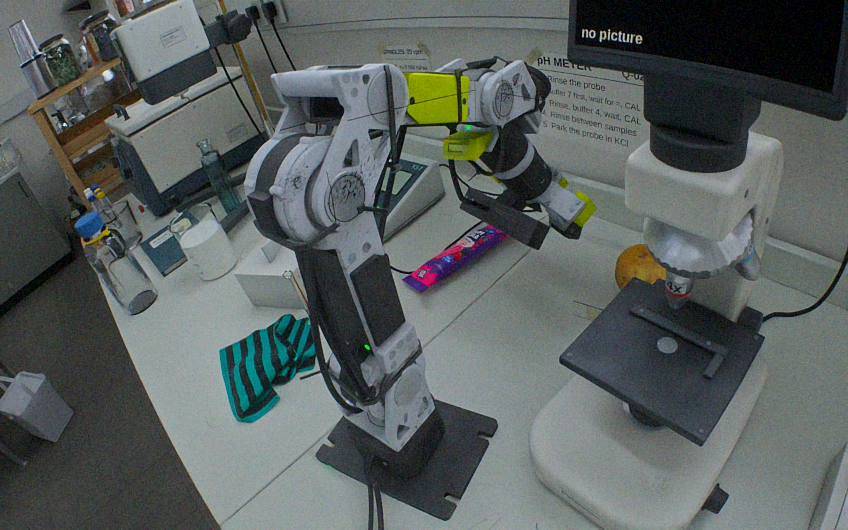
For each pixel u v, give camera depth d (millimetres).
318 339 326
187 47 823
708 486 364
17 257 2817
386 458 468
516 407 537
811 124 459
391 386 408
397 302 396
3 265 2747
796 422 428
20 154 3041
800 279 546
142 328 806
